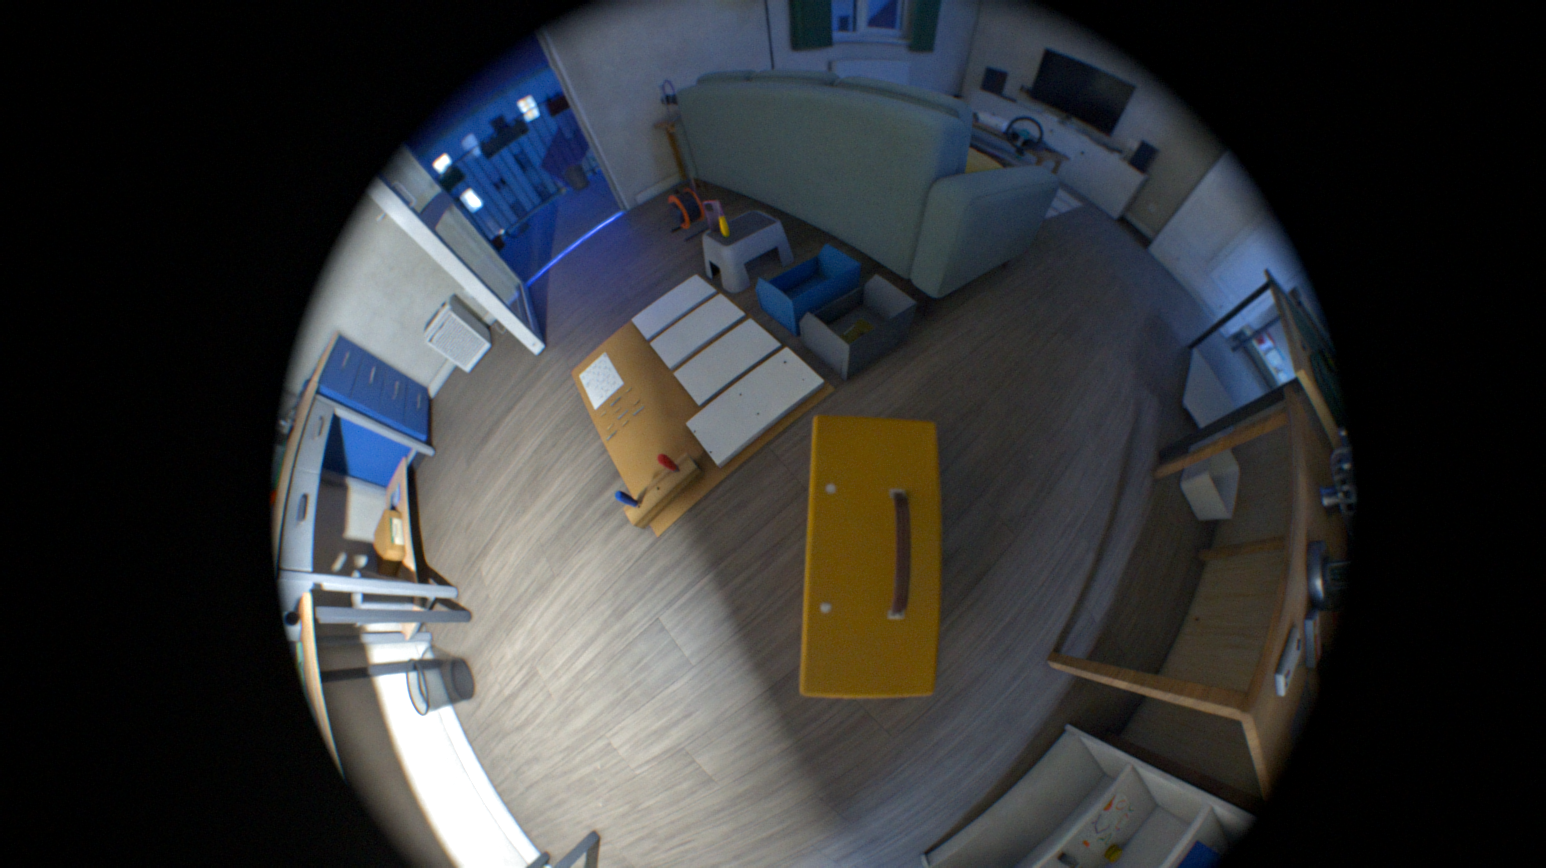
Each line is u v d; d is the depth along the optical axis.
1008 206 0.687
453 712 0.812
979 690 0.857
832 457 0.602
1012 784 0.752
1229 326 1.138
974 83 1.515
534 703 0.863
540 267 1.509
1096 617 0.877
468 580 0.987
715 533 1.004
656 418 1.103
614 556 0.997
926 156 0.558
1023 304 1.203
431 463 1.166
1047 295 1.226
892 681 0.508
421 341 1.010
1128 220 1.605
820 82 0.562
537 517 1.042
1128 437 1.033
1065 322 1.182
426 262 0.739
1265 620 0.413
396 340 0.842
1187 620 0.800
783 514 1.010
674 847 0.726
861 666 0.517
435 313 0.925
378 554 0.728
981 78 1.415
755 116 0.740
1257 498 0.671
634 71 0.701
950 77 1.497
